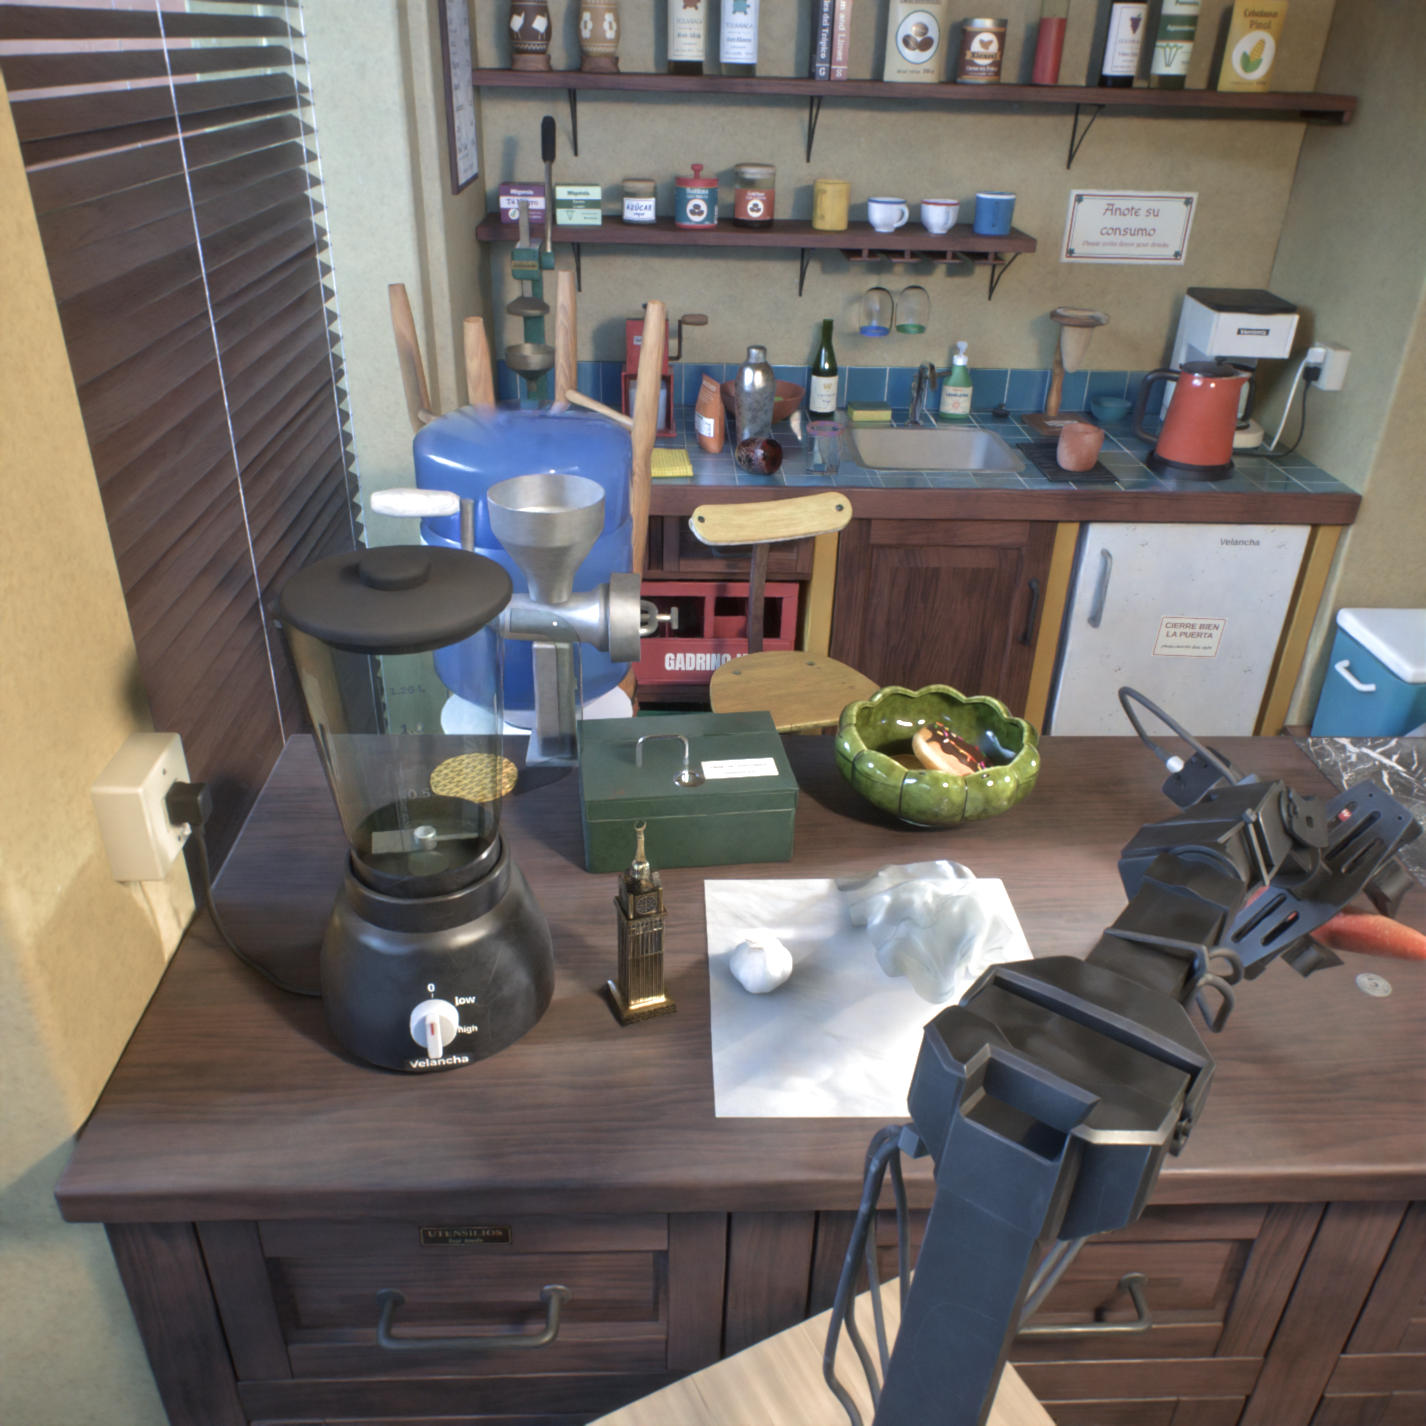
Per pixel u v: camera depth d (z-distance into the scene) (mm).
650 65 2628
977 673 2701
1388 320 2426
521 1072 928
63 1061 855
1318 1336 1034
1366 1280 999
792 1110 901
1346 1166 872
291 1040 950
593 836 1124
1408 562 2595
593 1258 958
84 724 879
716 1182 847
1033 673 2725
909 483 2499
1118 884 1157
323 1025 965
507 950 907
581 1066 935
